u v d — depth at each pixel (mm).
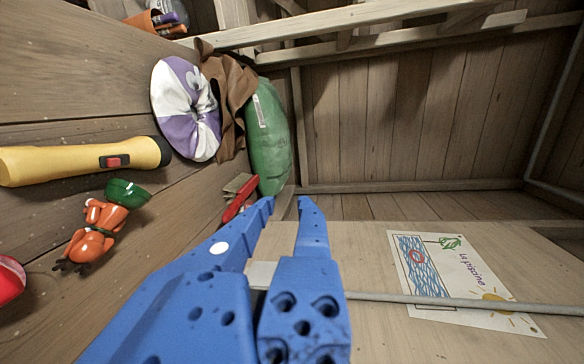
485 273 443
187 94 398
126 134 308
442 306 387
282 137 744
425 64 797
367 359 322
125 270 301
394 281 449
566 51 706
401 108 873
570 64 682
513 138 850
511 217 718
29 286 206
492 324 349
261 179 755
